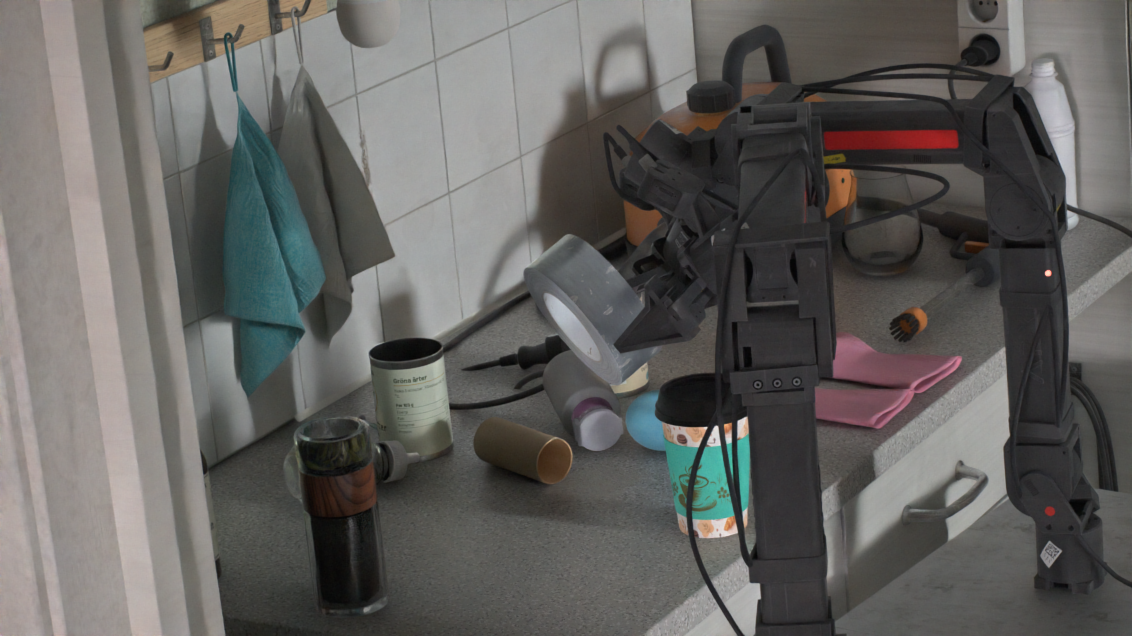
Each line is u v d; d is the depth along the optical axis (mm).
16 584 1658
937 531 3068
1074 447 2740
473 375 3195
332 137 3018
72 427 1656
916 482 3012
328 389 3153
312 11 3059
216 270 2973
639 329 2589
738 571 2655
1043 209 2605
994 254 3320
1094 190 3536
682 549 2688
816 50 3673
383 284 3222
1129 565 2783
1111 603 2706
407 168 3241
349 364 3182
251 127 2931
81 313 1654
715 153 2731
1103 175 3524
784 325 2309
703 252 2570
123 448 1672
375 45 2772
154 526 1688
